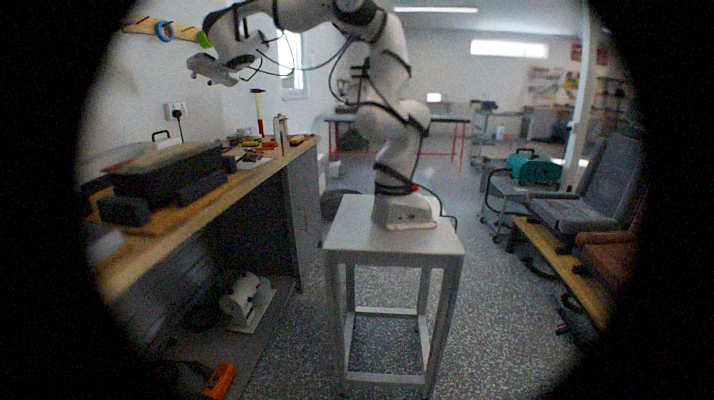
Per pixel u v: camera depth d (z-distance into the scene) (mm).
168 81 1154
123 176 517
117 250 421
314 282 1614
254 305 1265
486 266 1730
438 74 6281
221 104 1600
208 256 1508
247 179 855
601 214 1361
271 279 1469
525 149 2021
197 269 1405
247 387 961
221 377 834
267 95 2234
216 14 664
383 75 674
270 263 1511
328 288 740
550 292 1445
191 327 1103
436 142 5925
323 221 2379
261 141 1460
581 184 1577
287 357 1116
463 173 3710
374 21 653
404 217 786
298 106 3021
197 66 799
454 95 6408
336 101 5161
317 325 1299
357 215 873
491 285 1549
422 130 739
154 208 598
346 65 6178
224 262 1551
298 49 3120
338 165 3476
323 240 2076
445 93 6380
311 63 3442
